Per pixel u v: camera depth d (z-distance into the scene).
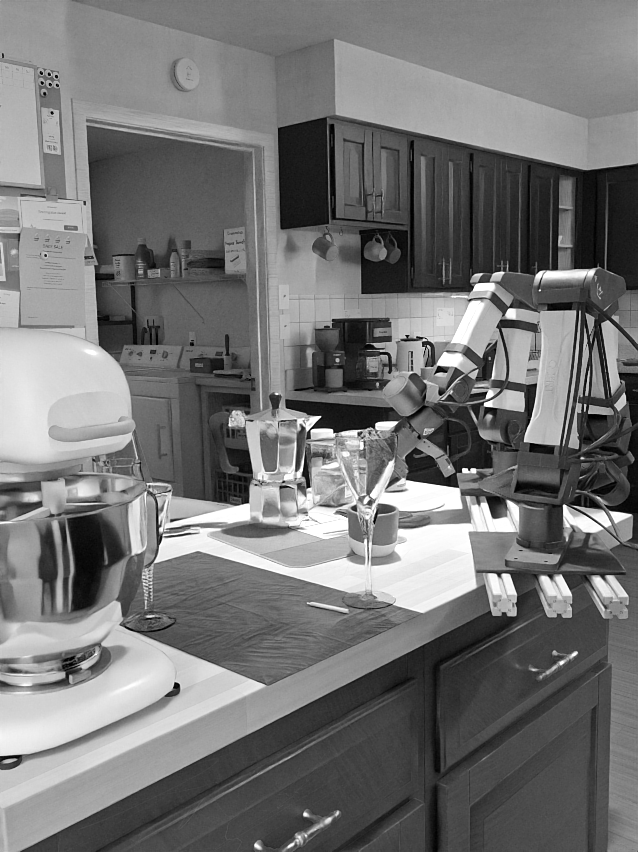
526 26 3.536
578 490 1.279
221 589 1.204
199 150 5.669
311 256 4.157
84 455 0.774
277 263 3.993
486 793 1.294
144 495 0.846
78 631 0.791
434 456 1.599
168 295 6.070
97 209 6.541
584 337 1.237
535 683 1.365
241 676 0.921
